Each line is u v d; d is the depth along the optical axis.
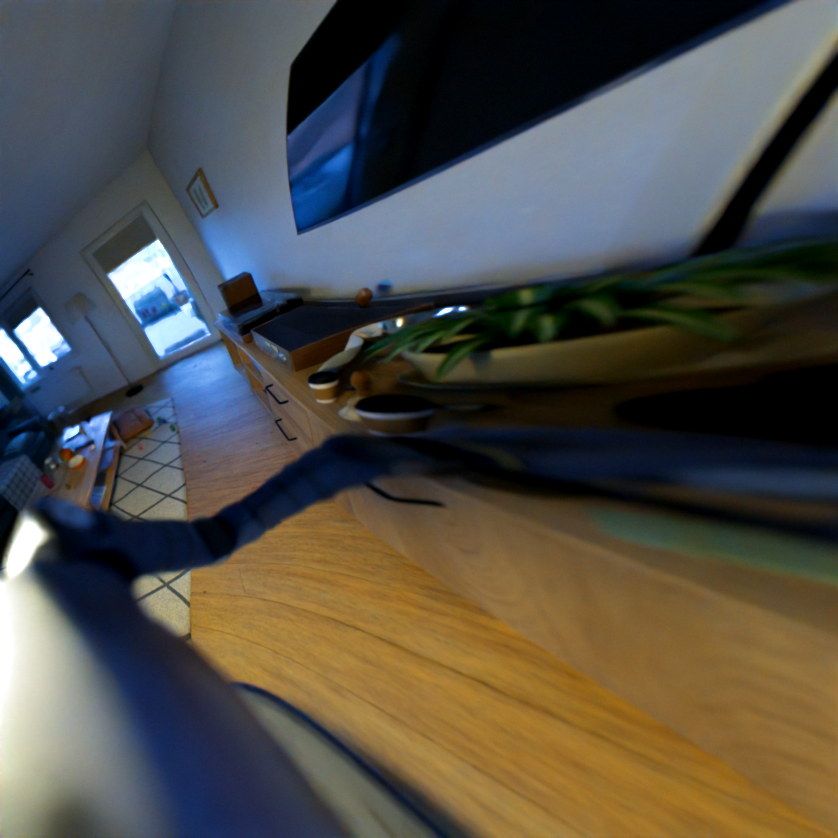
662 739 0.479
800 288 0.373
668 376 0.398
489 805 0.472
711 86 0.443
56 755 0.063
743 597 0.289
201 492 1.267
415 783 0.488
